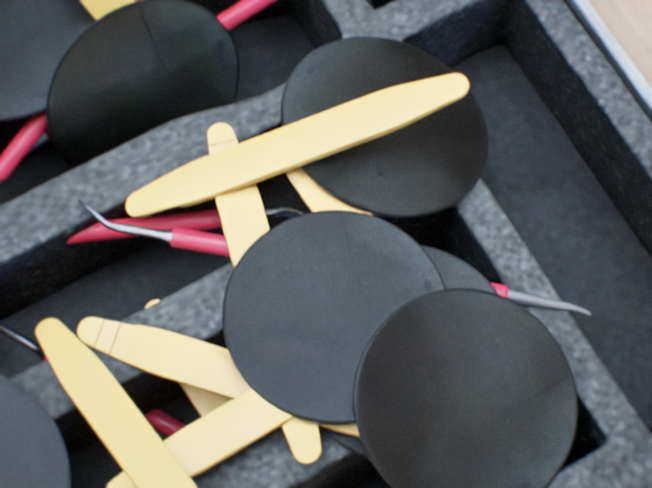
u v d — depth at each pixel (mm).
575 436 602
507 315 572
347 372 563
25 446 553
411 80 617
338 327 569
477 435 560
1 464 553
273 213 610
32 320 633
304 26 675
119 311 635
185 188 593
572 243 646
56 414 572
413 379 560
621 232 647
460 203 602
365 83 611
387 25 629
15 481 551
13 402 556
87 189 603
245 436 555
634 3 697
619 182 635
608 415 572
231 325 568
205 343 575
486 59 676
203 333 583
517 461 561
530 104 668
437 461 556
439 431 558
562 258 643
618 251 645
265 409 558
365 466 593
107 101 618
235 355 564
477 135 612
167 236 590
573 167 658
